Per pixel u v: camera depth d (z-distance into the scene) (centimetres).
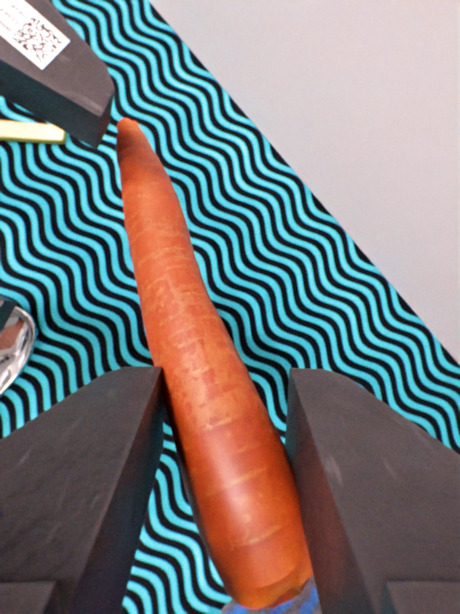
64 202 39.4
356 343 40.1
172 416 11.0
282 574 8.8
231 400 10.6
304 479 9.2
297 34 29.2
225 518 9.2
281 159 42.3
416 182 29.2
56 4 42.5
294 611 33.5
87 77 11.8
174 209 14.3
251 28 32.9
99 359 37.5
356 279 41.1
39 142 39.8
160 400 11.4
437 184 27.8
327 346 39.8
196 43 41.4
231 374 11.1
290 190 41.9
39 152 39.9
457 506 6.6
